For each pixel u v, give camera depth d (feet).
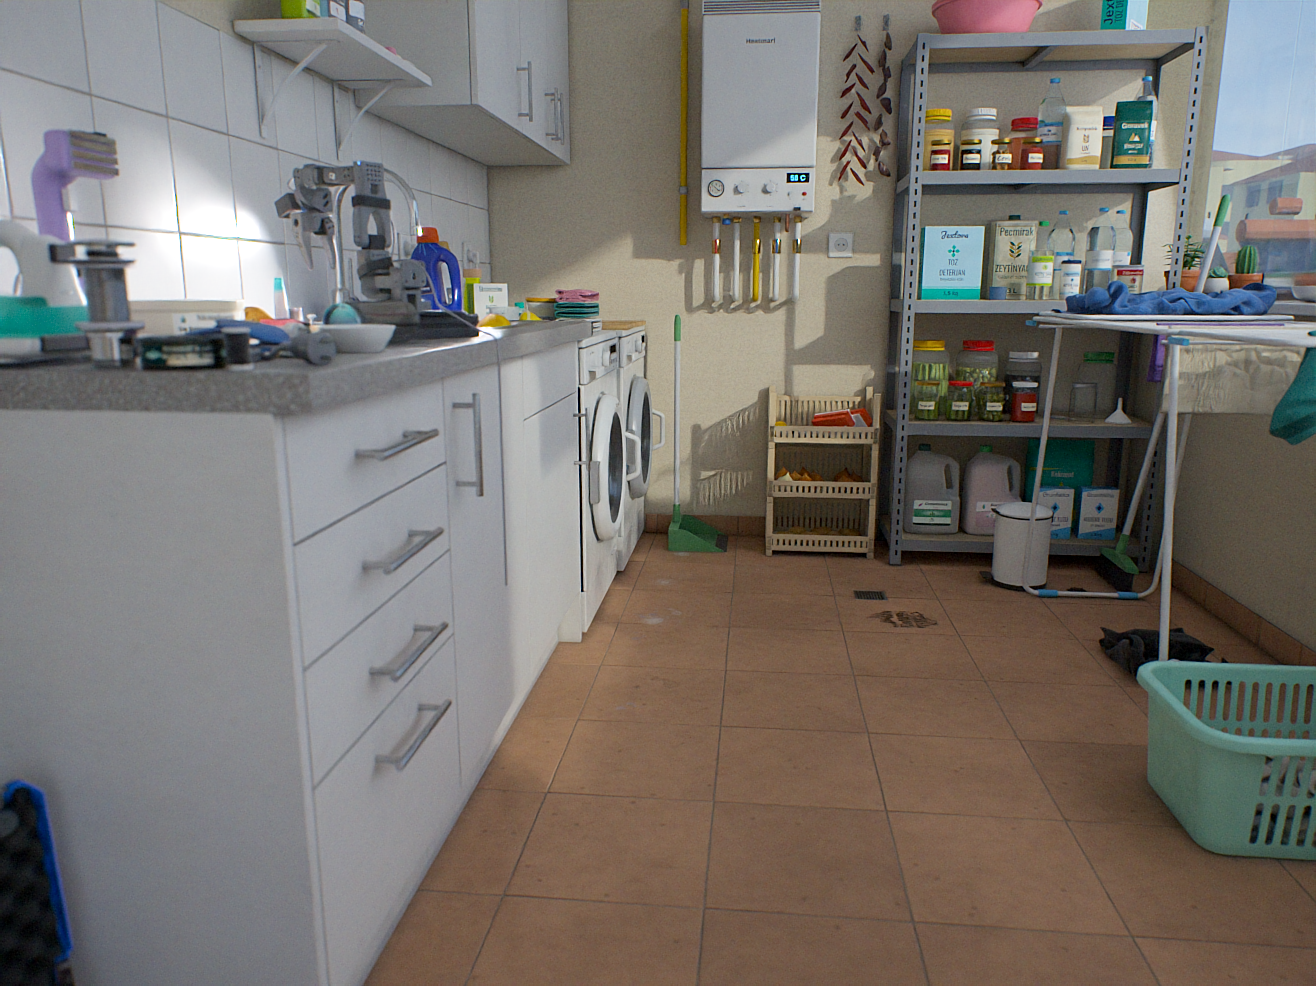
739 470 12.692
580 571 8.840
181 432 3.211
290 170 7.131
